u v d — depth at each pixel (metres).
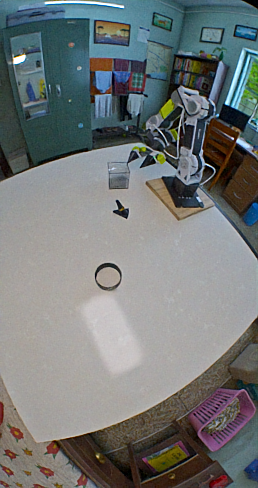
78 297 0.381
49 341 0.321
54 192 0.564
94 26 0.649
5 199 0.547
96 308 0.370
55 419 0.217
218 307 0.375
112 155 0.717
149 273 0.421
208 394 0.745
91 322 0.352
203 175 2.013
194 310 0.373
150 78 1.663
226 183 1.990
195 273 0.425
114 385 0.279
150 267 0.430
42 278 0.398
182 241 0.477
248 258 0.459
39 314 0.351
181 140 2.249
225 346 0.319
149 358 0.314
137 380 0.286
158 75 1.627
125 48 1.083
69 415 0.229
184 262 0.441
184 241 0.478
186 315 0.366
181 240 0.479
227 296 0.391
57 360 0.299
